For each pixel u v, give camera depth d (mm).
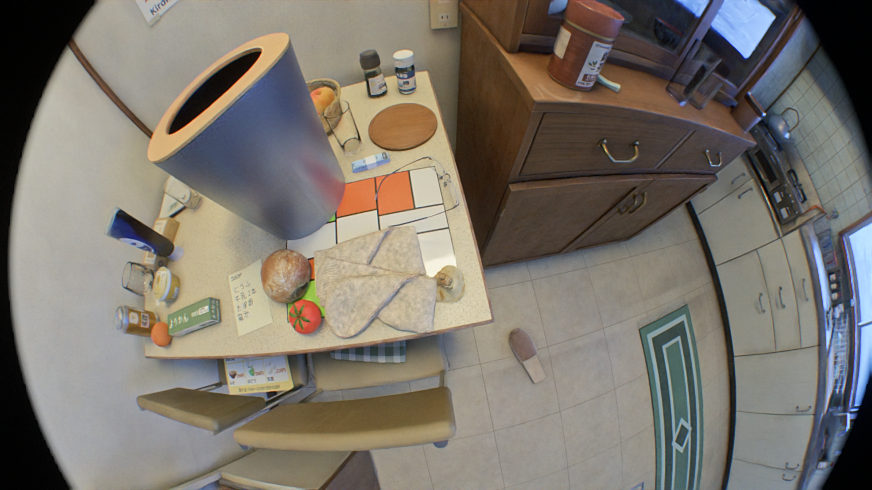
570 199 594
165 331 353
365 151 508
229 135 185
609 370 1043
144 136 383
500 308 1142
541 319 1125
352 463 709
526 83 300
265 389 576
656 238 1252
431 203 465
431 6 429
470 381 1047
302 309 362
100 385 170
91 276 215
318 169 353
